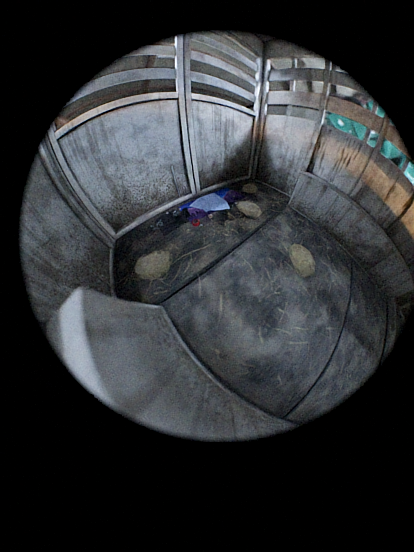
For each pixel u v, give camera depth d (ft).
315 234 2.171
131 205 1.995
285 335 0.910
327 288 1.249
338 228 1.839
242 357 0.775
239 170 3.880
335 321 0.801
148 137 1.282
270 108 12.969
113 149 0.919
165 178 2.263
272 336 0.935
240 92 1.289
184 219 2.276
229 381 0.524
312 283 1.377
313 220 2.477
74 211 0.712
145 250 1.828
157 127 1.238
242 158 3.509
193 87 7.052
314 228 2.330
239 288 1.441
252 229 2.230
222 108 1.612
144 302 1.183
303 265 1.464
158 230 2.202
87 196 0.962
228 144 2.700
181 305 1.244
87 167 0.674
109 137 0.690
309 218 2.571
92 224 1.208
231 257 1.792
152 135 1.307
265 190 3.642
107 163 0.996
